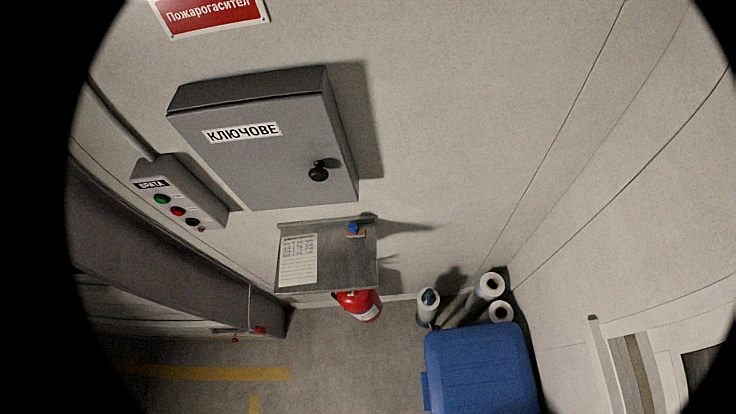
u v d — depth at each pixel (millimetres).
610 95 537
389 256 1177
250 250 1008
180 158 577
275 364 1643
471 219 951
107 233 666
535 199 873
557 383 965
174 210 619
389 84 482
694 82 404
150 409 1465
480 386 1069
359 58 436
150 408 1469
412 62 451
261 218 823
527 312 1218
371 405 1533
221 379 1593
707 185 406
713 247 399
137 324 1296
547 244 998
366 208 828
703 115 398
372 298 1203
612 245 662
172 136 523
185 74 419
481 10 388
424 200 819
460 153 654
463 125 580
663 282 511
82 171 546
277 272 807
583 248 784
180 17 341
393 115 541
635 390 625
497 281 1356
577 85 513
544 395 1073
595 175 706
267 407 1523
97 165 556
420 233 1010
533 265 1127
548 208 934
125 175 599
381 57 438
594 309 744
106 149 522
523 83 502
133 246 753
